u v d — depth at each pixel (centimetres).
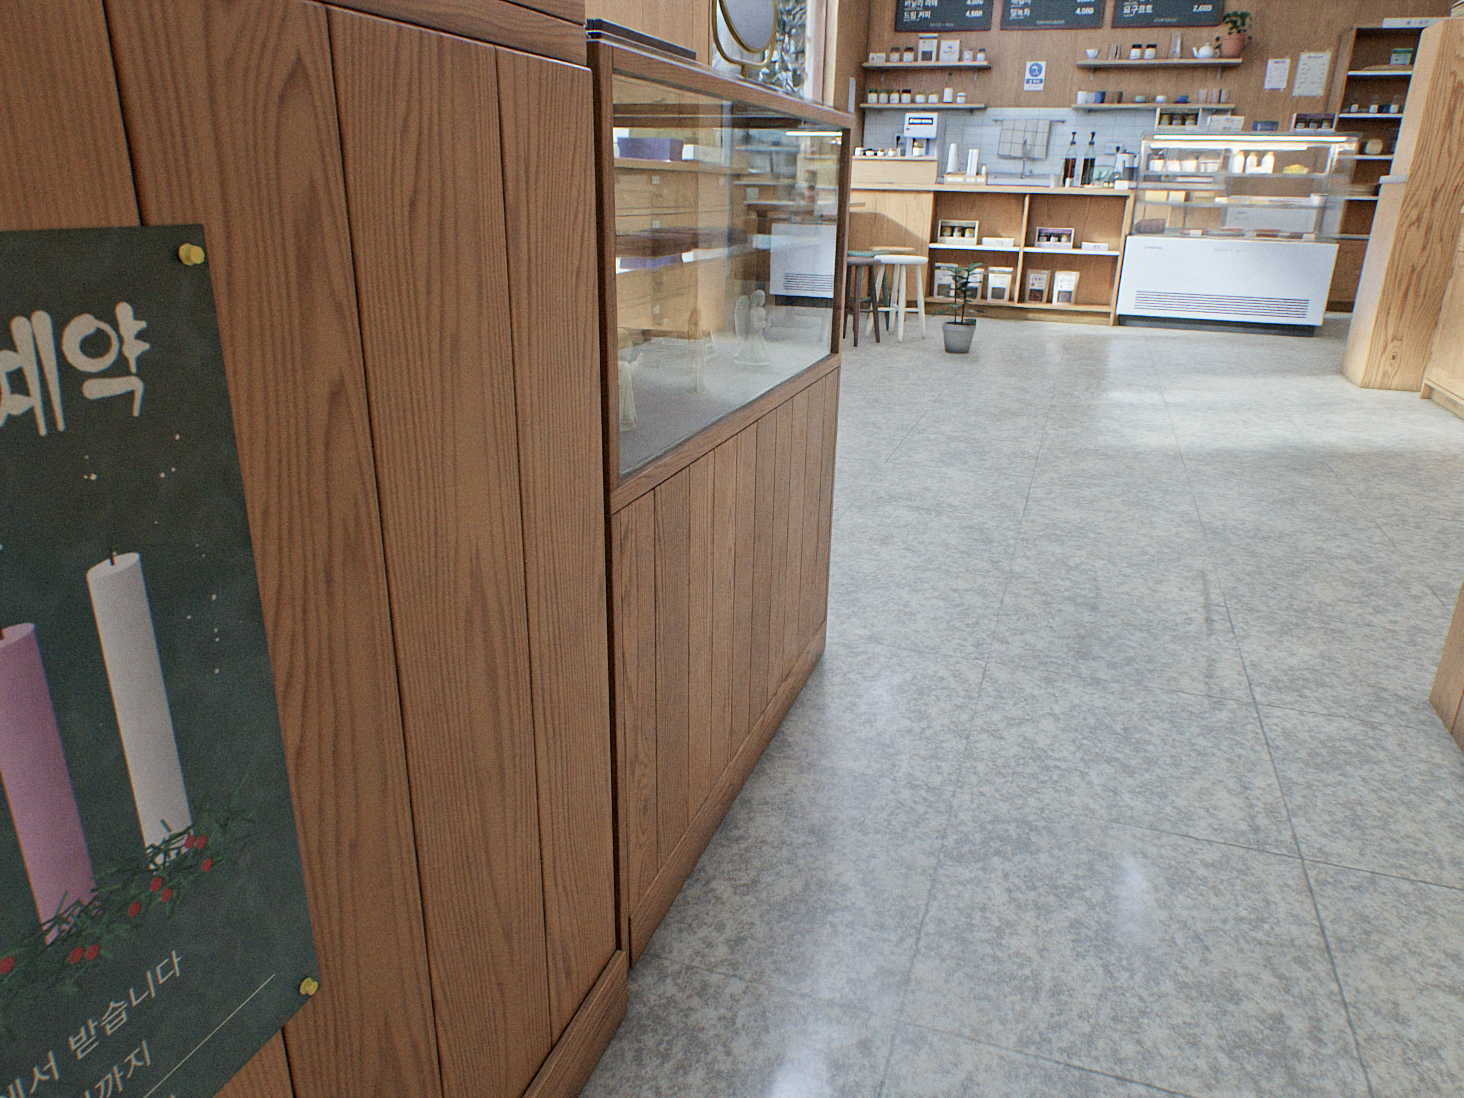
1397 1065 100.7
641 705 104.1
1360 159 753.6
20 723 38.8
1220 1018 106.0
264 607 50.4
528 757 79.2
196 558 45.9
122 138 39.8
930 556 237.6
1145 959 114.0
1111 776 149.7
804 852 131.0
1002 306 678.6
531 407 72.7
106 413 40.6
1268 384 466.8
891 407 398.0
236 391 46.9
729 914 119.5
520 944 82.1
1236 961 114.0
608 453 89.1
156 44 40.7
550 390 75.0
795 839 133.6
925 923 118.8
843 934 116.8
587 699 88.3
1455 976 112.5
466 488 66.1
